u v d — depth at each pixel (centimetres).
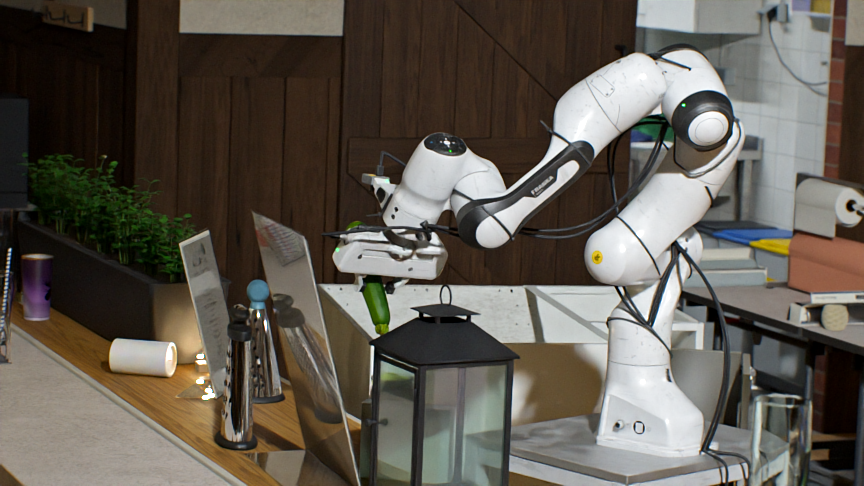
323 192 798.5
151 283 475.8
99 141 812.0
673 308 419.6
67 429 422.2
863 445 666.3
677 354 547.0
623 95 393.9
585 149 394.1
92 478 386.5
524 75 816.7
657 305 415.4
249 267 791.6
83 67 828.5
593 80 396.4
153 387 458.5
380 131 798.8
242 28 779.4
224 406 411.3
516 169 818.4
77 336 510.1
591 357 548.3
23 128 863.6
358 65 792.5
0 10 936.9
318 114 794.0
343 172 795.6
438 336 363.6
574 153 393.6
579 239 833.7
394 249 406.0
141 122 769.3
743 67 1052.4
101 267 505.3
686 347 589.9
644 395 416.2
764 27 1035.9
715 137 394.6
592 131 395.1
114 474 389.9
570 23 821.0
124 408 441.6
